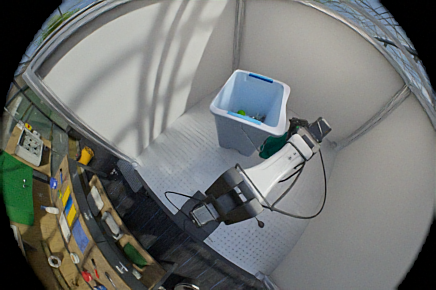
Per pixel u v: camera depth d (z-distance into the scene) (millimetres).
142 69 394
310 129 297
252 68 798
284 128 389
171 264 1106
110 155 1659
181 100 731
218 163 699
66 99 181
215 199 249
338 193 474
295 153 233
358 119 457
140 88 454
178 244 1223
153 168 686
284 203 610
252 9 384
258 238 543
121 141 541
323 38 303
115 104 396
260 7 348
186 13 302
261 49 617
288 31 402
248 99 653
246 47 669
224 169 686
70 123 224
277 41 502
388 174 183
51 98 108
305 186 641
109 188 1449
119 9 113
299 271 321
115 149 494
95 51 175
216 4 327
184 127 790
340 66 352
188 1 246
